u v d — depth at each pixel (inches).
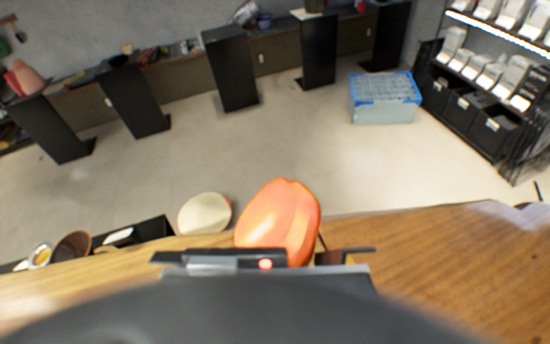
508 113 65.98
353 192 64.66
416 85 83.51
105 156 86.55
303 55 88.37
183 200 69.03
